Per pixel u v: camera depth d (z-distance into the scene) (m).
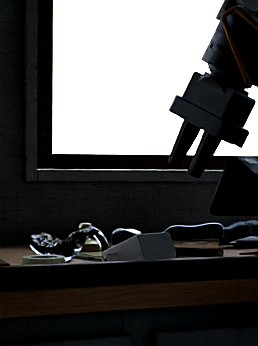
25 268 0.949
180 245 1.337
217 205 1.151
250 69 1.089
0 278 0.937
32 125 1.507
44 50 1.515
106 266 0.987
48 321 0.978
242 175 1.147
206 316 1.060
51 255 1.128
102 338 0.986
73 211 1.537
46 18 1.515
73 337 0.982
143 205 1.572
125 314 1.016
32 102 1.507
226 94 1.100
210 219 1.608
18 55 1.509
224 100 1.101
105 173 1.543
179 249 1.346
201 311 1.058
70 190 1.536
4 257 1.284
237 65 1.088
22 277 0.947
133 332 1.020
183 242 1.336
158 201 1.580
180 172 1.581
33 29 1.506
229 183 1.147
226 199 1.151
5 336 0.959
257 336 1.069
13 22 1.506
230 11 1.077
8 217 1.507
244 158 1.189
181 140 1.152
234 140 1.092
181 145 1.156
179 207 1.591
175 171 1.579
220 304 1.068
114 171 1.548
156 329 1.033
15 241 1.510
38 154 1.514
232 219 1.619
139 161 1.563
